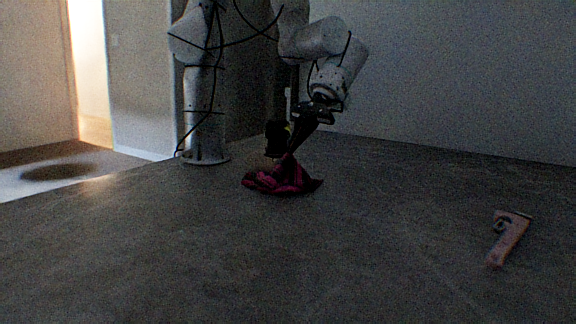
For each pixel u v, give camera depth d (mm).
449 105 1455
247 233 742
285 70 5389
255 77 4947
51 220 768
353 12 1583
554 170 1227
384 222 807
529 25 1264
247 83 4827
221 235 730
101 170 3580
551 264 652
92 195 908
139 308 514
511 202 938
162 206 857
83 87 6515
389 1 1496
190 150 1181
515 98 1330
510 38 1302
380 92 1590
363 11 1560
